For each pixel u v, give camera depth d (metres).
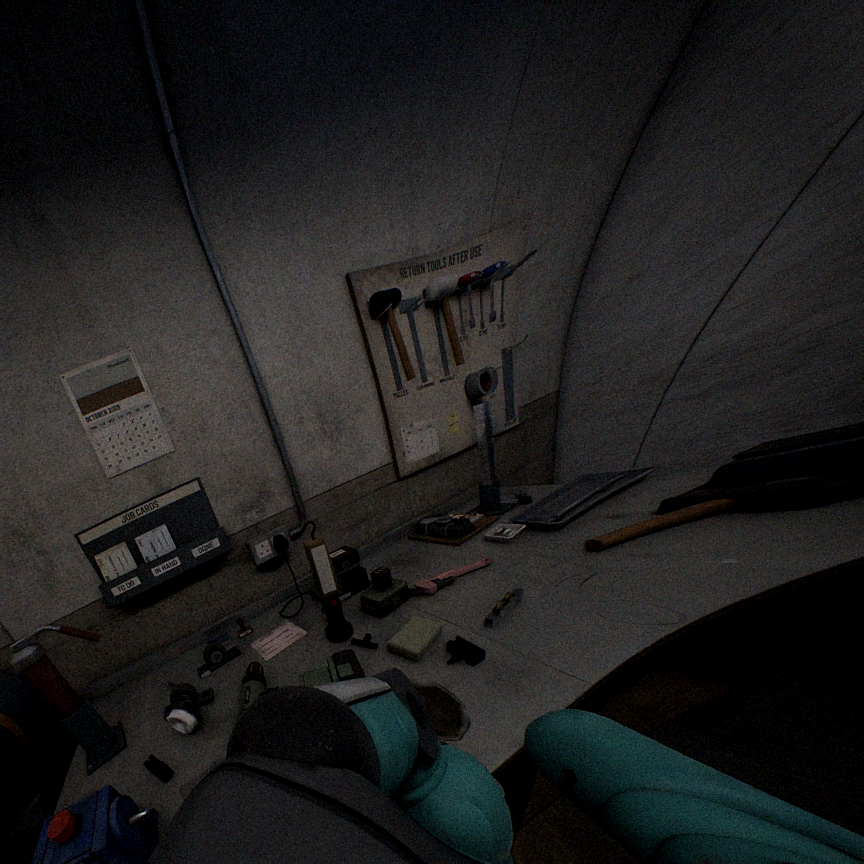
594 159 0.781
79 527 0.726
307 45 0.544
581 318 0.917
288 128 0.563
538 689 0.328
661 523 0.457
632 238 0.823
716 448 0.833
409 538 0.946
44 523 0.699
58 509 0.699
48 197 0.498
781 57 0.713
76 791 0.518
